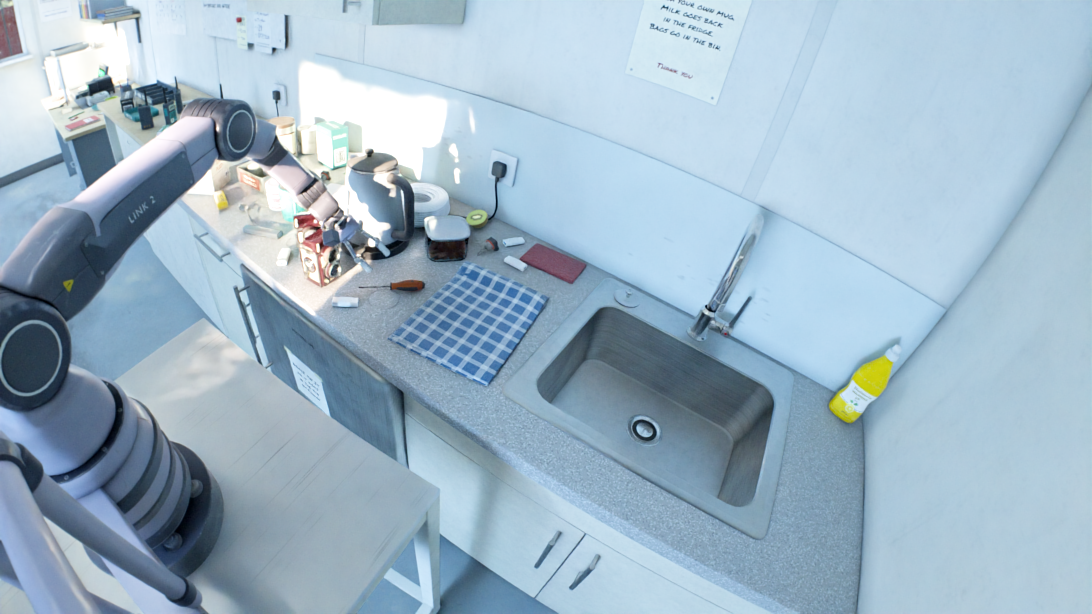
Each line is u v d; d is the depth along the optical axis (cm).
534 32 92.0
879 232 74.4
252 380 64.3
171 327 175.5
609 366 112.3
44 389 23.5
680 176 92.1
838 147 71.7
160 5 175.9
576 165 104.0
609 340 109.1
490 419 73.3
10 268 22.2
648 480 69.1
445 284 97.5
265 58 146.4
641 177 97.0
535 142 106.5
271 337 108.1
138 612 33.9
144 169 33.5
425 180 132.5
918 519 52.6
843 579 57.8
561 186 109.2
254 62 151.5
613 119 94.0
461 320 89.6
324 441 59.7
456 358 81.2
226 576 41.4
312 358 96.9
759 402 93.8
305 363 101.5
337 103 136.3
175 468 39.5
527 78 99.2
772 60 70.5
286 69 142.8
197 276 158.8
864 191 72.7
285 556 45.7
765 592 55.7
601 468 69.7
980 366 54.4
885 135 65.5
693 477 90.5
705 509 66.0
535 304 96.9
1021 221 54.0
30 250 23.6
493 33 97.0
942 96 56.1
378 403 87.6
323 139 127.6
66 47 226.0
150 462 34.5
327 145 127.6
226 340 69.0
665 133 89.5
